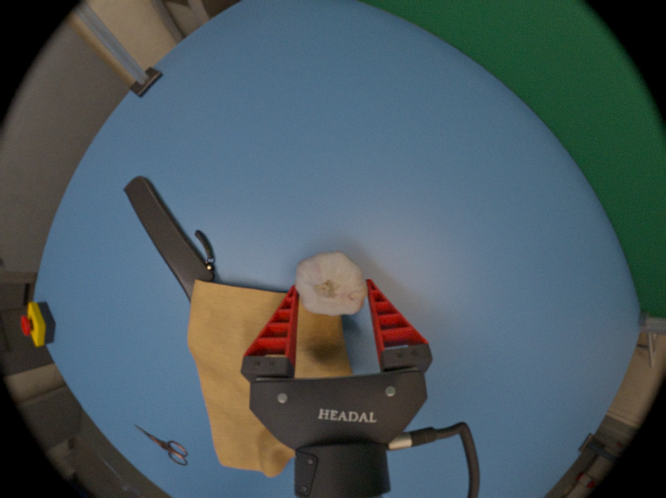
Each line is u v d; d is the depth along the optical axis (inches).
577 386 9.61
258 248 10.14
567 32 4.27
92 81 15.79
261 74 10.98
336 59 11.15
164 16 18.32
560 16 3.75
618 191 8.52
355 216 10.33
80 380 8.96
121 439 8.68
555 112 9.73
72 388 8.79
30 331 6.52
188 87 10.90
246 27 11.47
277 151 10.54
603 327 10.05
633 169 6.14
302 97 10.84
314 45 11.26
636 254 9.04
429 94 11.04
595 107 6.46
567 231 10.58
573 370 9.75
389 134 10.72
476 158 10.75
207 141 10.55
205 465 8.93
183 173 10.39
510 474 8.94
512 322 10.04
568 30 4.10
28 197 14.05
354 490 2.65
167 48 25.37
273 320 6.87
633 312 10.21
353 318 9.96
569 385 9.64
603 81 4.59
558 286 10.25
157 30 20.39
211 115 10.70
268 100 10.80
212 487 8.71
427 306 10.06
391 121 10.79
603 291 10.30
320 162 10.52
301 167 10.48
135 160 10.44
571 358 9.84
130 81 23.98
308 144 10.59
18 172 10.35
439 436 3.86
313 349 8.78
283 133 10.63
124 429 8.83
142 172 10.37
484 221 10.45
